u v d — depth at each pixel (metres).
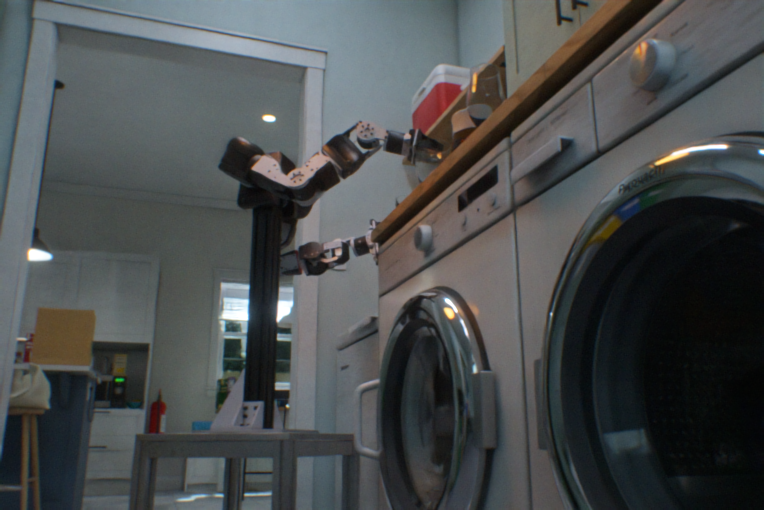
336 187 2.834
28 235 2.434
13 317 2.307
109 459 5.843
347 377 2.376
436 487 1.368
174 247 7.085
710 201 0.620
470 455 1.054
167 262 7.022
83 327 4.203
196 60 2.855
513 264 1.040
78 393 4.315
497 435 1.044
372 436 2.047
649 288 0.813
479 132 1.165
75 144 5.956
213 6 2.858
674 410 0.952
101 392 5.997
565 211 0.913
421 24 3.198
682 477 0.843
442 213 1.322
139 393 6.595
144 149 6.065
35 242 4.548
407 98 3.066
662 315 0.948
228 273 7.187
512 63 1.993
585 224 0.790
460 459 1.062
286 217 1.907
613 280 0.788
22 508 3.579
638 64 0.749
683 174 0.640
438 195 1.416
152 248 7.007
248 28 2.886
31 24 2.581
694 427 0.954
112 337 6.093
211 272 7.148
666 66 0.723
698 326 0.972
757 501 0.869
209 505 4.919
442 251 1.306
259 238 1.822
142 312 6.241
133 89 5.034
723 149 0.602
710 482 0.849
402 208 1.526
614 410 0.828
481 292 1.138
